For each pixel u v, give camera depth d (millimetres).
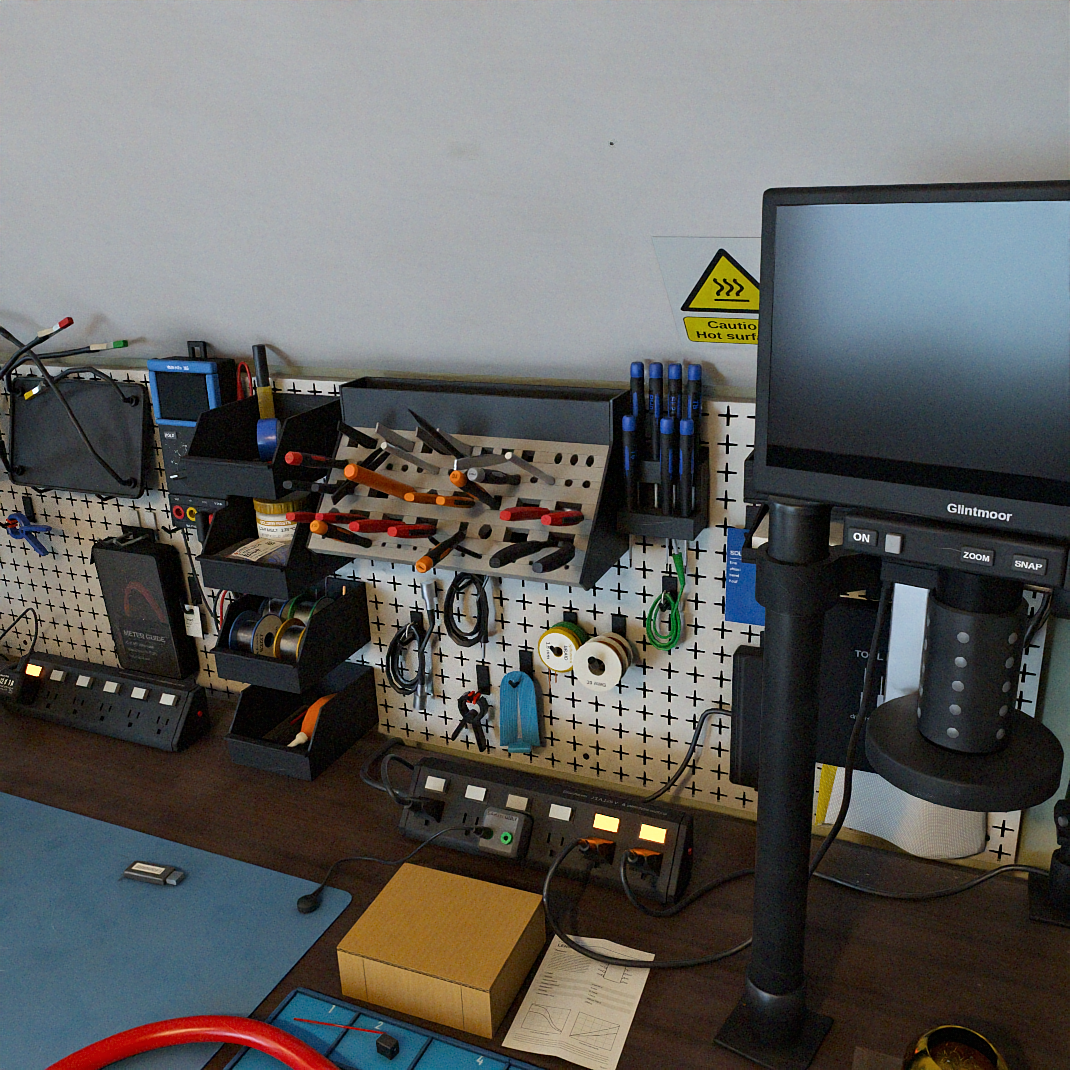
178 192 856
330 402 1019
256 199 836
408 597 1092
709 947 810
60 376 1165
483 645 1040
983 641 526
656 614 958
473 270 845
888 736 572
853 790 928
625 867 796
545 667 1048
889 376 516
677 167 680
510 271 833
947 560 525
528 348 931
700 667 975
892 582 604
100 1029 752
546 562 777
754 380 881
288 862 932
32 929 857
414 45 646
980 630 524
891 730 578
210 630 1232
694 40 587
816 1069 698
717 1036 722
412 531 840
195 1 661
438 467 944
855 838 989
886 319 509
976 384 493
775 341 546
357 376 1056
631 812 888
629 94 635
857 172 643
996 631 523
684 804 1058
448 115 693
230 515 1051
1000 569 511
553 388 941
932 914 836
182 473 1090
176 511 1135
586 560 858
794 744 631
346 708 1100
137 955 824
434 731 1137
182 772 1082
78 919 867
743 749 956
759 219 704
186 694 1131
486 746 1130
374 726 1171
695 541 935
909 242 492
